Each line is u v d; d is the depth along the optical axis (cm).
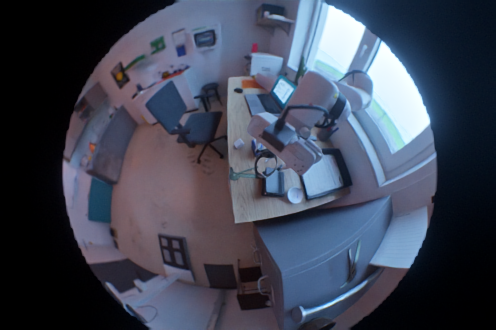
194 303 35.4
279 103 64.8
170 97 64.4
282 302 9.1
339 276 9.9
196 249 90.8
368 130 34.1
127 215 90.1
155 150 137.5
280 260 16.5
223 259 88.9
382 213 14.8
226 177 124.7
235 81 87.5
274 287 16.3
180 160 131.3
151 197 108.5
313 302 7.5
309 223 42.1
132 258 59.1
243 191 45.6
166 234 89.6
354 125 36.7
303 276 11.6
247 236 100.9
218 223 104.9
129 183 111.8
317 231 27.7
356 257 11.1
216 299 49.7
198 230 100.0
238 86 81.7
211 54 93.7
